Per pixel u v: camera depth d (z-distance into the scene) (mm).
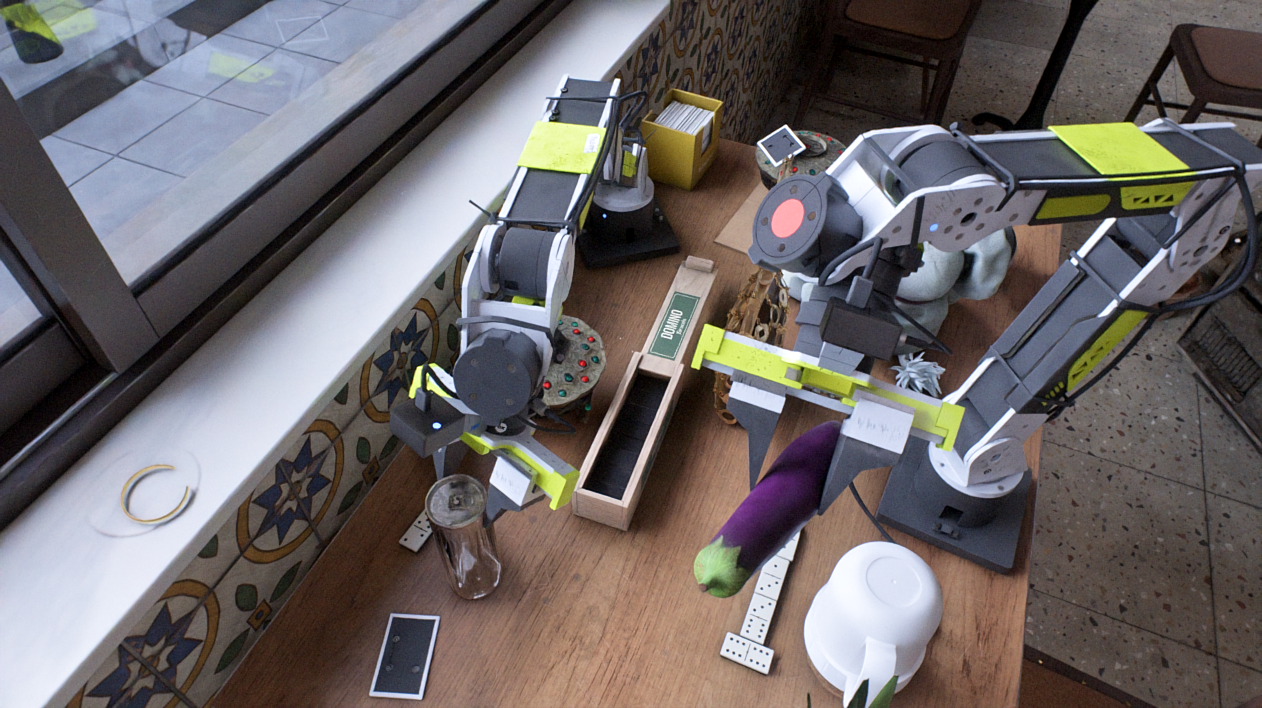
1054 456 1852
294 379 797
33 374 719
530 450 690
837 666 716
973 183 502
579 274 1165
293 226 923
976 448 779
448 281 1024
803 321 563
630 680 773
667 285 1151
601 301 1128
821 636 727
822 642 728
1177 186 555
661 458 948
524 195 695
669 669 781
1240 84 2106
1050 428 1907
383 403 966
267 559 844
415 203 991
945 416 552
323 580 841
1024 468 827
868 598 663
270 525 831
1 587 647
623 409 970
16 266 681
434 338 1035
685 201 1285
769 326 883
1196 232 604
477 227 978
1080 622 1584
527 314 626
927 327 1017
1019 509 887
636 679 774
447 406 636
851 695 665
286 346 827
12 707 585
